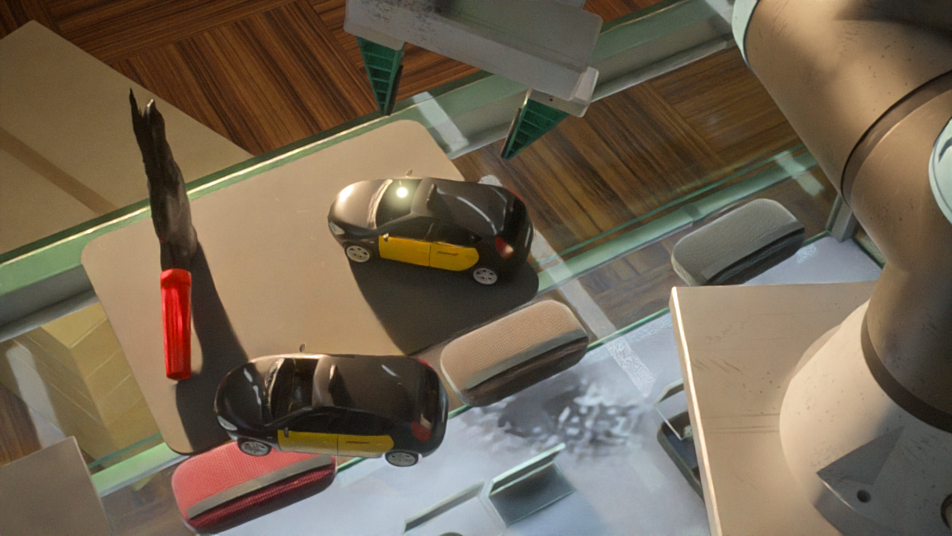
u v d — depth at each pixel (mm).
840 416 531
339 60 2202
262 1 2309
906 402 498
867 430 519
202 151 1560
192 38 2239
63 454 592
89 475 586
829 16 502
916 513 521
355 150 727
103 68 1662
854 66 487
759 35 537
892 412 506
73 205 1496
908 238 460
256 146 2060
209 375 622
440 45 429
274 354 631
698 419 592
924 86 466
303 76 2174
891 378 499
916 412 497
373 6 419
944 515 521
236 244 679
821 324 629
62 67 1663
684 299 639
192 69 2184
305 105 2125
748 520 557
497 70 433
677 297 640
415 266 669
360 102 2131
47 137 1575
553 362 632
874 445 520
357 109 2119
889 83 474
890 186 467
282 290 658
